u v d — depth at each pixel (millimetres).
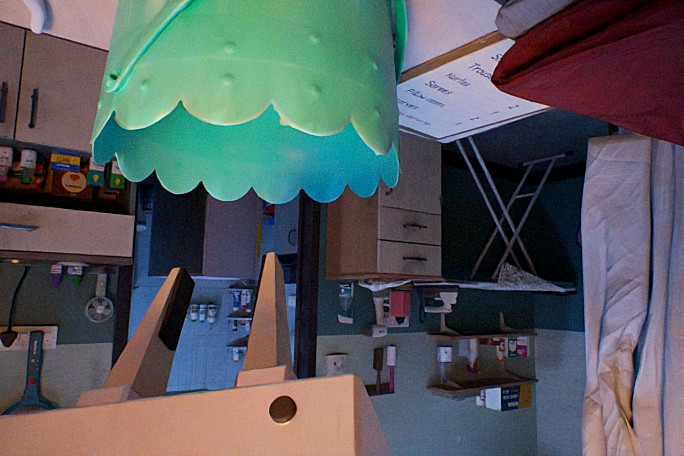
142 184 4369
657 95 277
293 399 111
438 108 512
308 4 242
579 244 2998
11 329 1740
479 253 3263
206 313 4722
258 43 229
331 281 2571
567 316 3341
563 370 3330
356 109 247
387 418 2704
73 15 362
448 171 3158
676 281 570
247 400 114
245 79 224
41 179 1785
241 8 232
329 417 106
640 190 618
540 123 2636
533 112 521
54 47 1625
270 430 107
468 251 3202
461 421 3031
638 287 619
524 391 3169
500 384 2985
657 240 596
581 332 3250
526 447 3369
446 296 2517
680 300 567
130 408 119
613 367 638
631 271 625
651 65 234
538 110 516
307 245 2539
